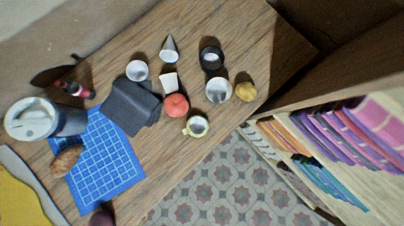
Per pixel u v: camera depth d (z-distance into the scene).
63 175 0.603
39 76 0.629
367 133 0.412
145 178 0.629
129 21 0.710
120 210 0.613
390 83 0.270
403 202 0.609
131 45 0.707
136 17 0.720
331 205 0.941
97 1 0.562
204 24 0.724
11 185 0.612
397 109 0.295
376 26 0.552
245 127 1.247
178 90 0.652
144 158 0.640
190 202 1.399
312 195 1.097
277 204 1.404
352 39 0.639
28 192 0.608
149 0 0.701
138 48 0.706
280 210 1.398
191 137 0.653
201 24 0.724
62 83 0.529
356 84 0.312
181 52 0.705
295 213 1.396
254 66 0.698
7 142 0.646
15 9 0.450
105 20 0.631
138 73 0.686
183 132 0.615
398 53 0.304
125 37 0.712
